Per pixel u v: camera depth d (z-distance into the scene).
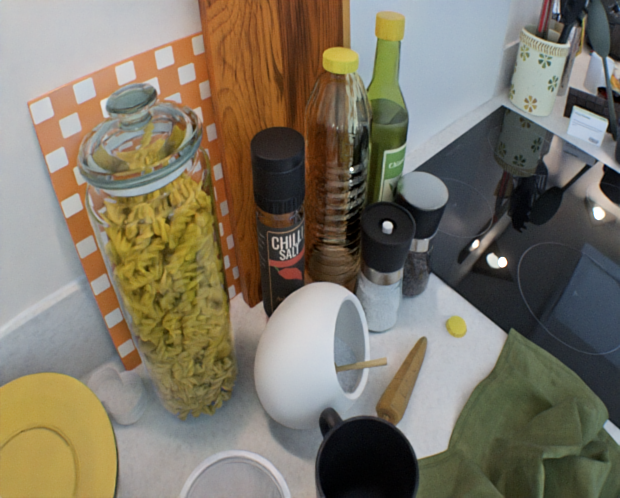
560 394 0.445
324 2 0.458
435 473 0.405
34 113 0.325
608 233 0.656
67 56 0.332
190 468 0.412
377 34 0.449
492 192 0.732
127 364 0.482
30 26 0.297
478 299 0.562
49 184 0.368
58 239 0.398
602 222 0.677
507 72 1.032
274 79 0.451
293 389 0.375
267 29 0.420
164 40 0.394
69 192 0.372
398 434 0.335
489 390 0.453
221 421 0.451
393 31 0.437
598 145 0.877
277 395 0.381
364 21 0.575
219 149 0.451
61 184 0.363
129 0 0.350
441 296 0.574
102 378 0.473
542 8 0.882
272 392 0.384
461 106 0.916
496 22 0.877
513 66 1.048
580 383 0.451
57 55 0.324
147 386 0.477
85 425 0.343
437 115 0.850
